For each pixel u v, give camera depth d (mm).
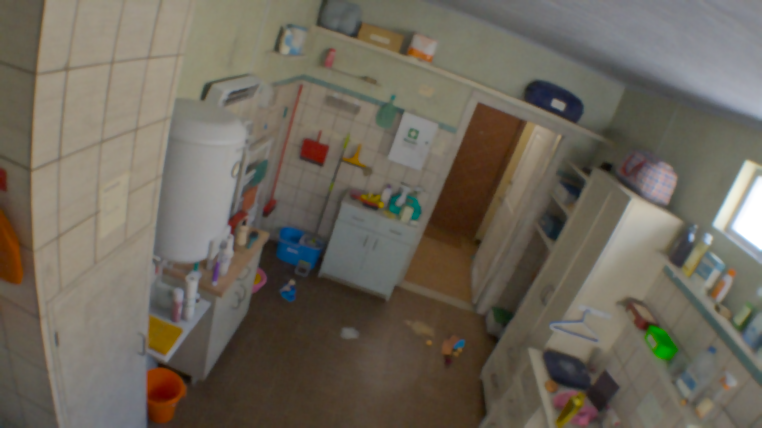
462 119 3891
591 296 2528
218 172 1574
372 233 4001
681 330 2058
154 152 1277
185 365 2540
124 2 848
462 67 3735
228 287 2377
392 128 4004
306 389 2930
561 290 2781
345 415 2834
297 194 4344
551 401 2260
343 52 3792
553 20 2176
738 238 1941
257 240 2891
